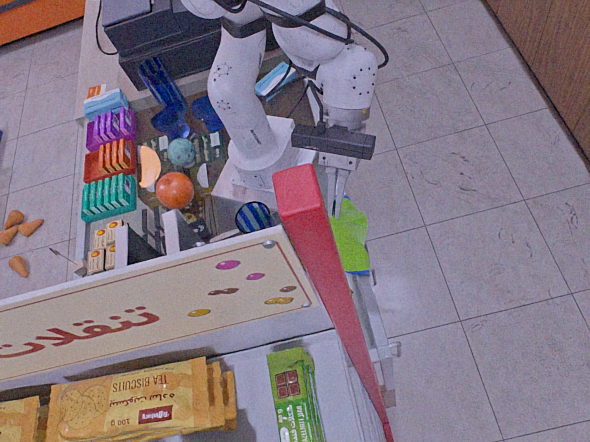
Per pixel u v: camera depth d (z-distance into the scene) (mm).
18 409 451
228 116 793
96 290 259
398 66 2251
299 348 456
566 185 1780
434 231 1812
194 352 493
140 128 1297
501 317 1607
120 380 425
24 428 446
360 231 879
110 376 431
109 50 1329
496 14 2143
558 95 1802
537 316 1582
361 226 894
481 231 1770
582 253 1647
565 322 1553
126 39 1083
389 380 985
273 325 460
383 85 2215
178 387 421
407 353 1621
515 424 1446
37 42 3049
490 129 1974
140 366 504
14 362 340
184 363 435
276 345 501
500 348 1561
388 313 1701
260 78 1218
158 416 405
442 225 1816
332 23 601
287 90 1273
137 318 306
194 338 451
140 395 415
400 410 1540
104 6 1083
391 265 1785
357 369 622
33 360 343
